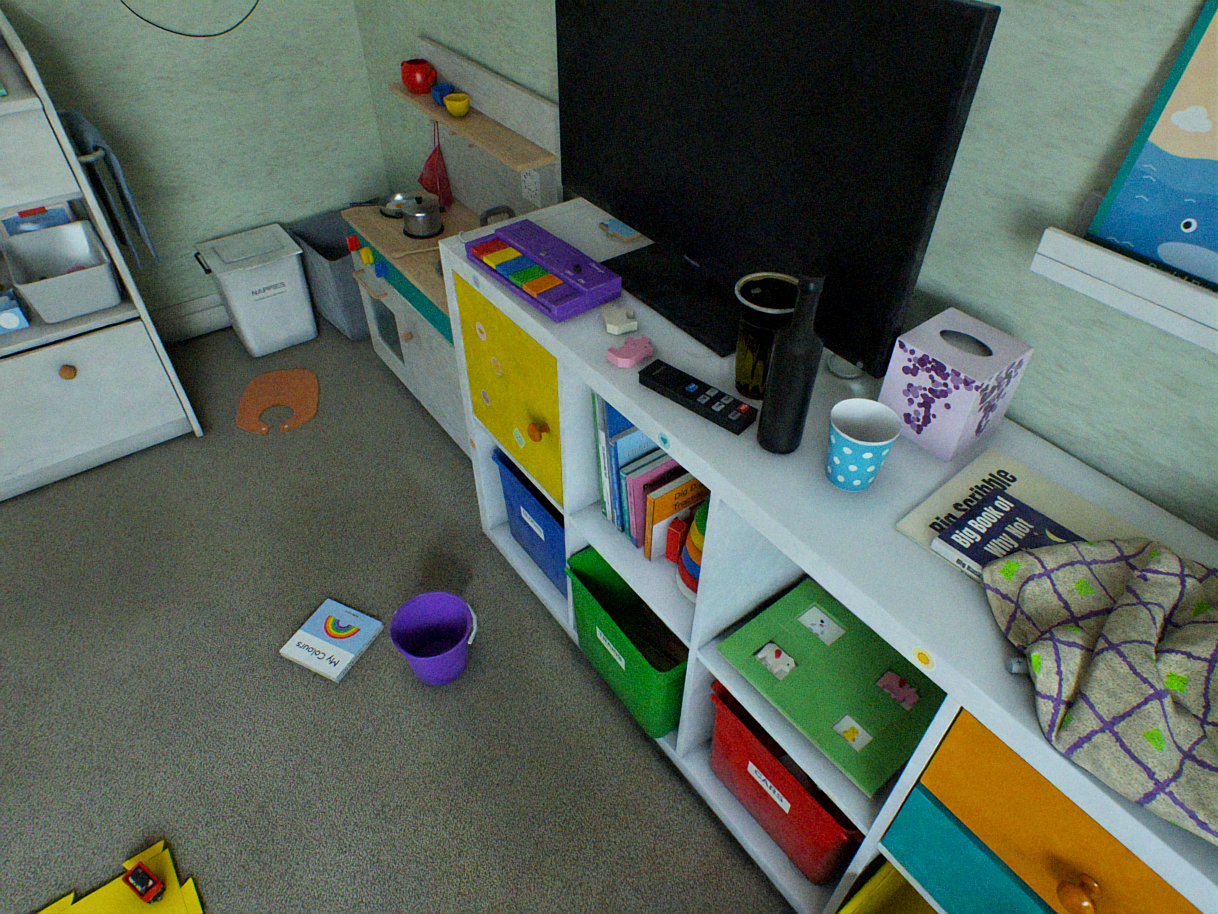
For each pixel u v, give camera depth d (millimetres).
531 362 1266
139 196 2195
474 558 1832
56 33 1895
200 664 1612
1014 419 1050
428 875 1319
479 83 1766
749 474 945
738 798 1371
